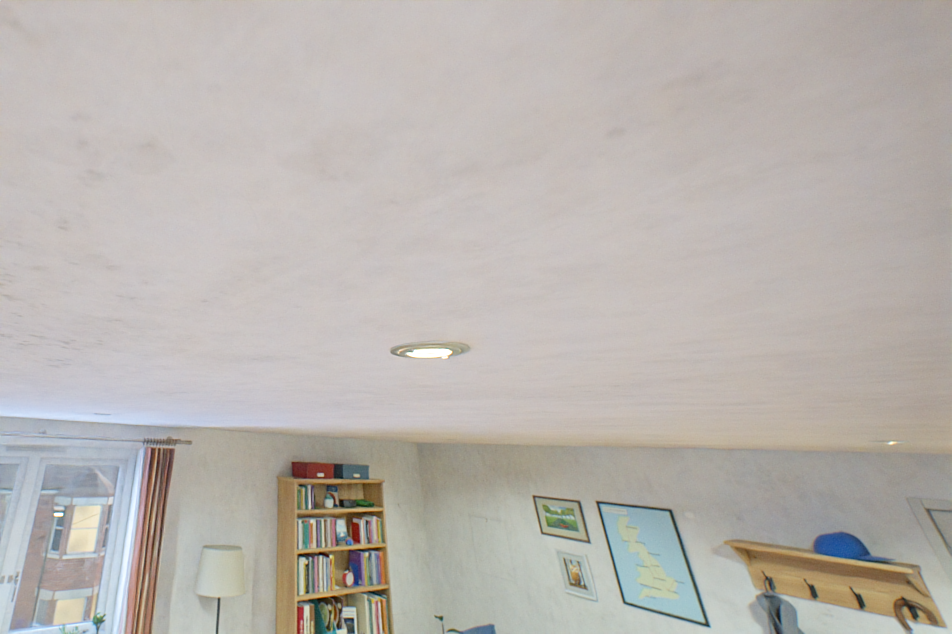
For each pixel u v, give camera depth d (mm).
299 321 396
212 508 3398
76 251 269
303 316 380
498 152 164
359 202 201
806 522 2355
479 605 3721
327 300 336
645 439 2040
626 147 158
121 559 3115
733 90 132
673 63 124
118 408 1636
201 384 854
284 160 174
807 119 142
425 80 134
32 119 158
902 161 159
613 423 1282
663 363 493
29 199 212
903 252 223
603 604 3010
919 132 145
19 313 413
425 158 169
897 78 126
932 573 2014
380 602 3556
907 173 165
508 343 438
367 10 113
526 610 3406
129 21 119
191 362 624
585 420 1229
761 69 125
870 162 160
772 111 139
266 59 129
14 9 118
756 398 706
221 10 115
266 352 534
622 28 115
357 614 3501
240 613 3230
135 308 380
